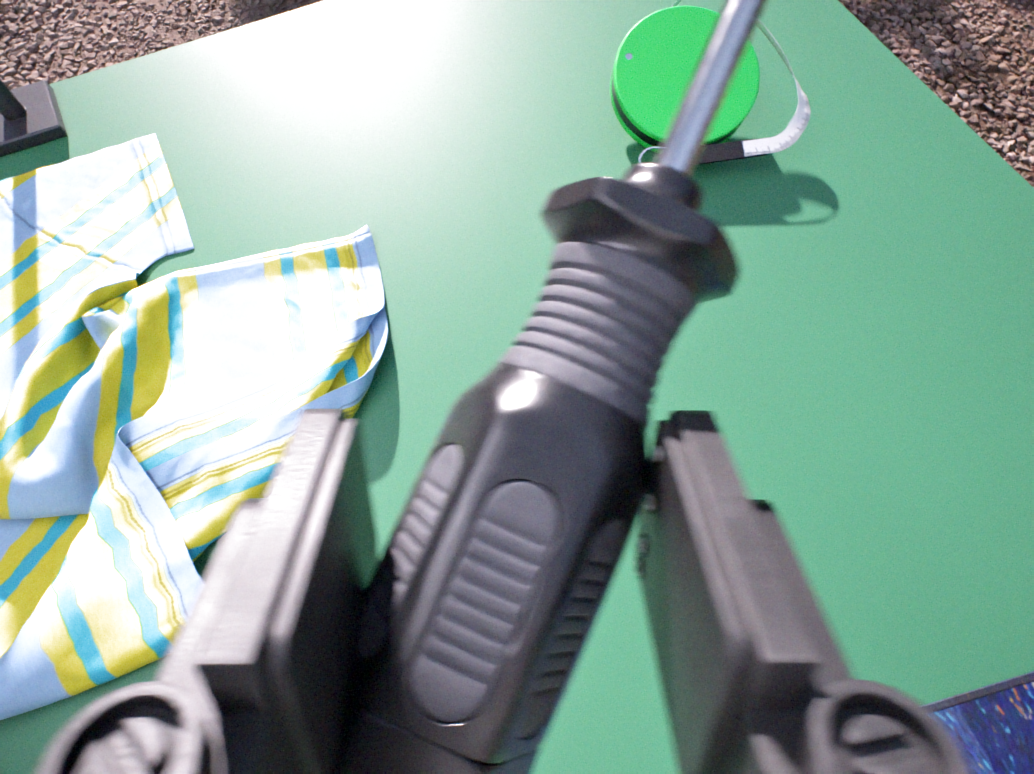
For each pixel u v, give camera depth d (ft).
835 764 0.177
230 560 0.253
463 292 1.641
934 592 1.352
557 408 0.278
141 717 0.187
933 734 0.186
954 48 5.953
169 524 1.353
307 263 1.656
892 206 1.759
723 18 0.337
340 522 0.266
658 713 1.257
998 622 1.330
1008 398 1.531
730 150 1.739
